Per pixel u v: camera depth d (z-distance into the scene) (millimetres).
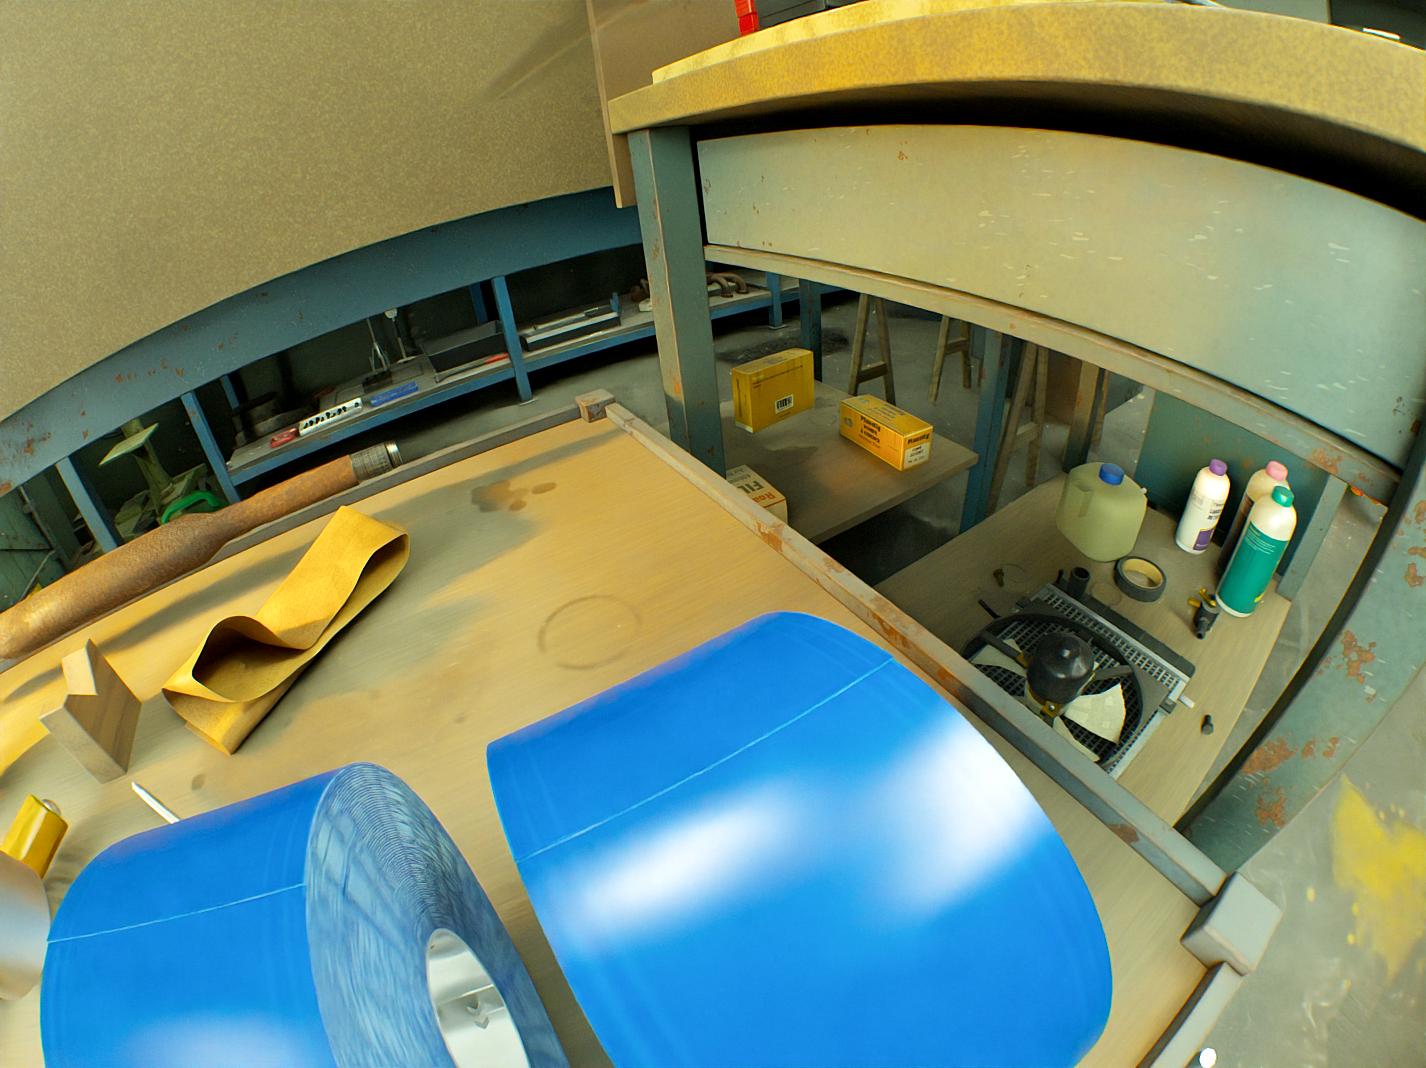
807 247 380
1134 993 123
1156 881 153
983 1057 54
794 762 82
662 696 104
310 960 59
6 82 165
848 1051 54
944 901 65
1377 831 449
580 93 444
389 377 2211
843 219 339
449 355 2177
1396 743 542
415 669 301
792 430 1302
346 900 80
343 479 379
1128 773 578
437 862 139
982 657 703
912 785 77
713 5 411
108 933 55
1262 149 171
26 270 258
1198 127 171
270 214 368
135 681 305
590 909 67
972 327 1858
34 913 64
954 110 316
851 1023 56
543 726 110
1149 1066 95
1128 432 1581
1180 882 146
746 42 279
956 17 161
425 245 498
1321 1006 307
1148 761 582
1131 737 535
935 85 197
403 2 329
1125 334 212
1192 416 916
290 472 2084
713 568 344
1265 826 161
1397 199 129
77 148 242
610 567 356
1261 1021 346
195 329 415
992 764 77
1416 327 89
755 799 78
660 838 75
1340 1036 252
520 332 2424
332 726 270
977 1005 57
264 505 356
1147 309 197
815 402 1409
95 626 365
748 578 333
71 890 62
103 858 74
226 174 331
